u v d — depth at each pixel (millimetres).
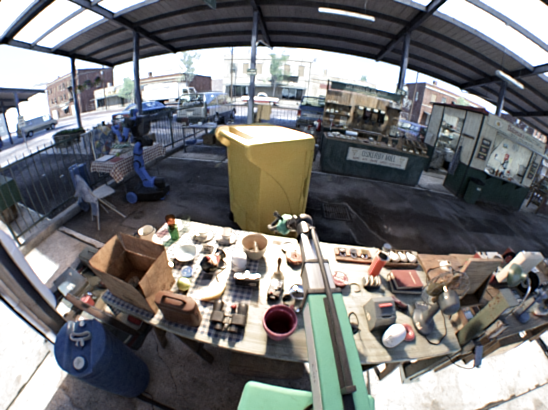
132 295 717
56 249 1758
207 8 4844
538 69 2387
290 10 5104
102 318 909
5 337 647
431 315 700
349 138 4086
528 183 3256
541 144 2596
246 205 2127
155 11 4699
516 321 573
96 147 2634
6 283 580
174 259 1089
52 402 494
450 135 5410
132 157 2828
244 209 2196
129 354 834
